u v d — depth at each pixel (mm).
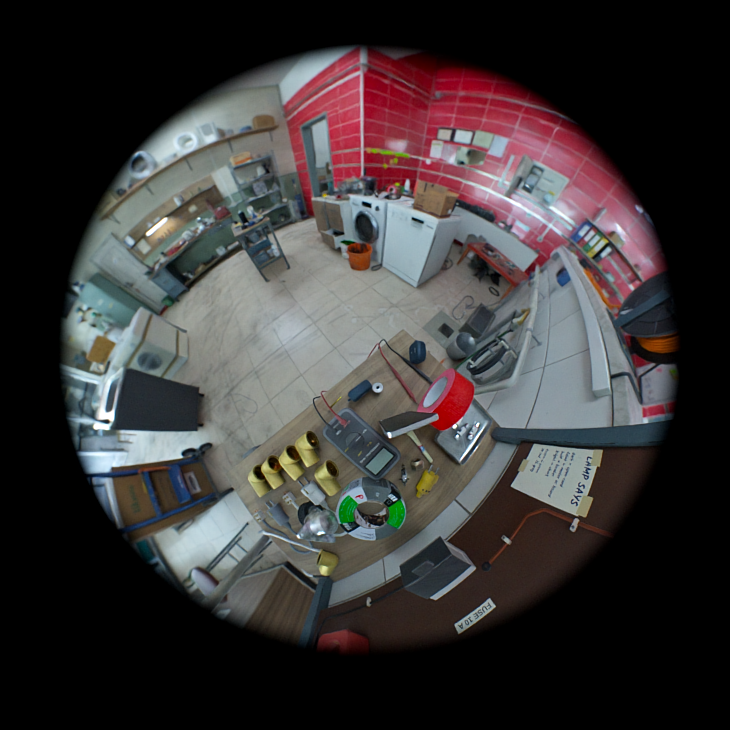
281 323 1421
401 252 1407
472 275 1849
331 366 1242
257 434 969
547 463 112
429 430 304
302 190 2308
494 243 1667
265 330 1386
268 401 1095
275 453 271
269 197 2011
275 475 229
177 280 1473
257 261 1527
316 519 162
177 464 492
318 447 285
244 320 1447
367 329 1395
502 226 1370
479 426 298
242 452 884
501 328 929
